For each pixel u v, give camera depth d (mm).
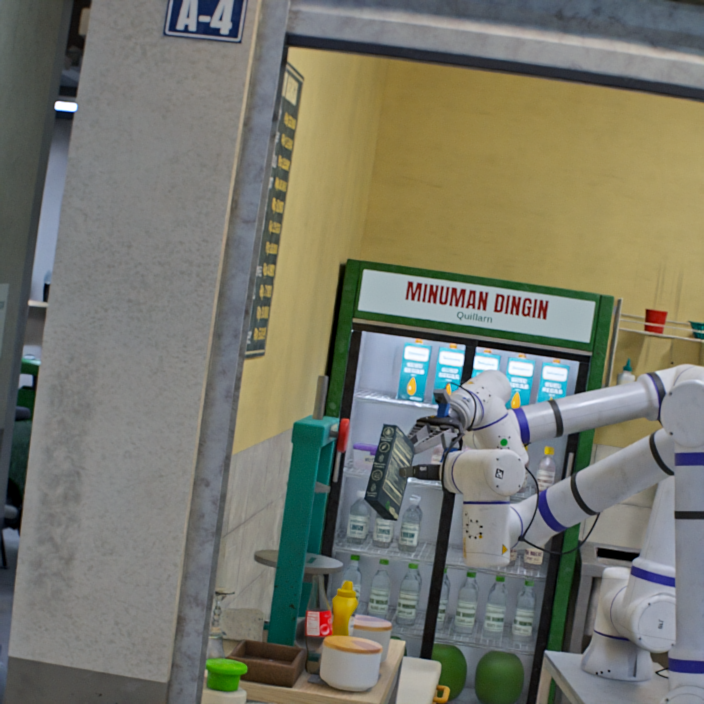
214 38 2564
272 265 3997
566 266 5851
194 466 2659
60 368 2638
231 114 2578
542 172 5821
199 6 2560
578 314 5299
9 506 7939
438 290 5319
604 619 4516
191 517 2677
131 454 2646
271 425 4426
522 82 5791
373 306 5338
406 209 5865
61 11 5860
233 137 2582
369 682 3427
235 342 2641
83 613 2679
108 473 2651
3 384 5957
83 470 2654
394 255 5886
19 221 5830
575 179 5816
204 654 2766
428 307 5327
